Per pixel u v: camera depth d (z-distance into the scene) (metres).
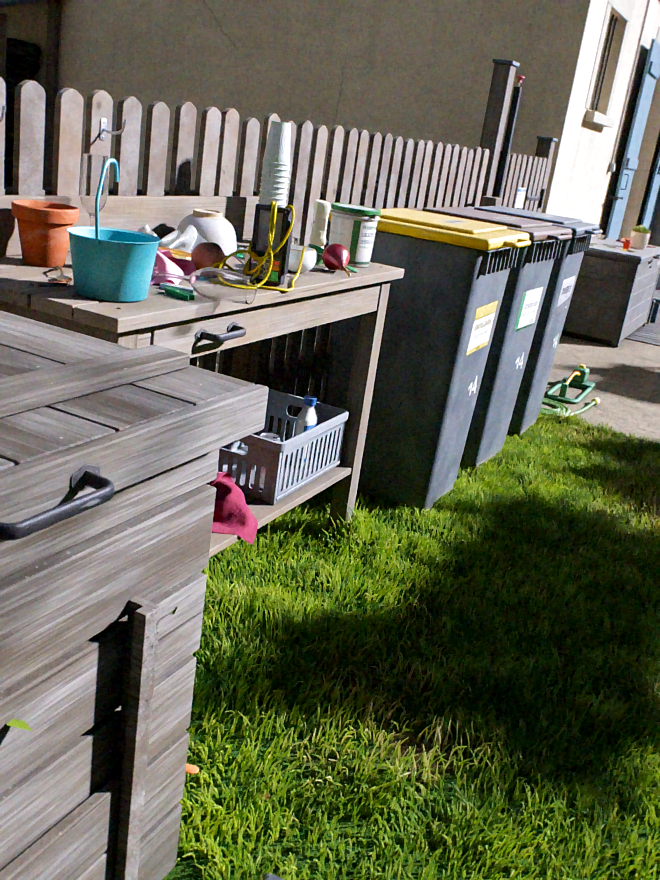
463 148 4.306
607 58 6.463
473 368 2.924
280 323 2.003
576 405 4.547
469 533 2.815
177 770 1.348
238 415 1.114
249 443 2.266
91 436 0.906
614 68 6.573
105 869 1.195
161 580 1.161
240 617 2.198
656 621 2.454
